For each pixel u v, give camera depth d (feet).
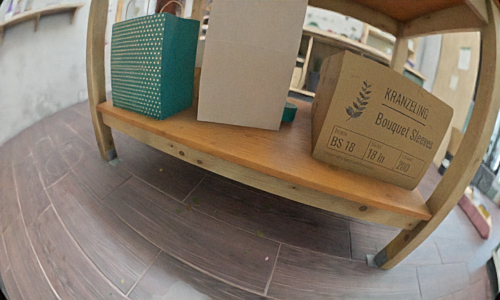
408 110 0.850
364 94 0.934
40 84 1.928
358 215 1.086
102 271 0.796
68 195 1.209
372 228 1.676
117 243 1.067
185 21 1.219
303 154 1.272
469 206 1.708
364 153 1.094
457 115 3.105
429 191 2.534
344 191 0.965
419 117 0.830
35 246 0.511
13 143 1.186
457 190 0.620
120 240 1.103
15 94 1.141
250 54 1.224
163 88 1.266
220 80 1.314
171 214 1.511
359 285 1.055
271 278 1.151
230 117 1.477
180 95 1.539
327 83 1.372
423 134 0.858
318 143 1.185
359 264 1.258
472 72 1.989
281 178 1.066
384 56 4.684
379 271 1.155
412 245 0.936
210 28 1.098
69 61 2.636
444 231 1.485
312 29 5.224
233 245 1.373
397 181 1.075
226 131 1.380
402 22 1.546
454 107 3.271
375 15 1.747
